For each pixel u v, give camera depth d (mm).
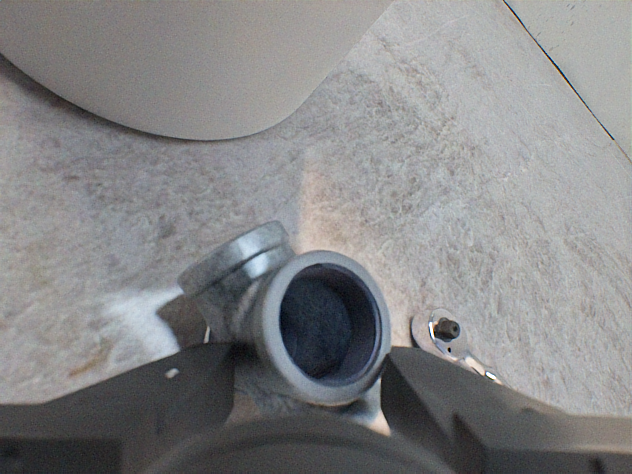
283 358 108
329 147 277
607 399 343
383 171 298
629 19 528
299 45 153
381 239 270
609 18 538
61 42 144
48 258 164
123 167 195
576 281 391
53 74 164
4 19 145
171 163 209
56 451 55
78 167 183
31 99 184
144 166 200
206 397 101
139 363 167
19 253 159
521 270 347
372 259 259
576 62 592
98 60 148
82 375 155
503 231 355
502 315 309
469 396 91
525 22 594
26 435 56
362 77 328
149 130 194
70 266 167
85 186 182
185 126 193
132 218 188
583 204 468
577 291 385
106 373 160
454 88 406
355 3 142
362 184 280
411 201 302
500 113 441
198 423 94
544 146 471
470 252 317
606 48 560
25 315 153
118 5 123
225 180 222
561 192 449
